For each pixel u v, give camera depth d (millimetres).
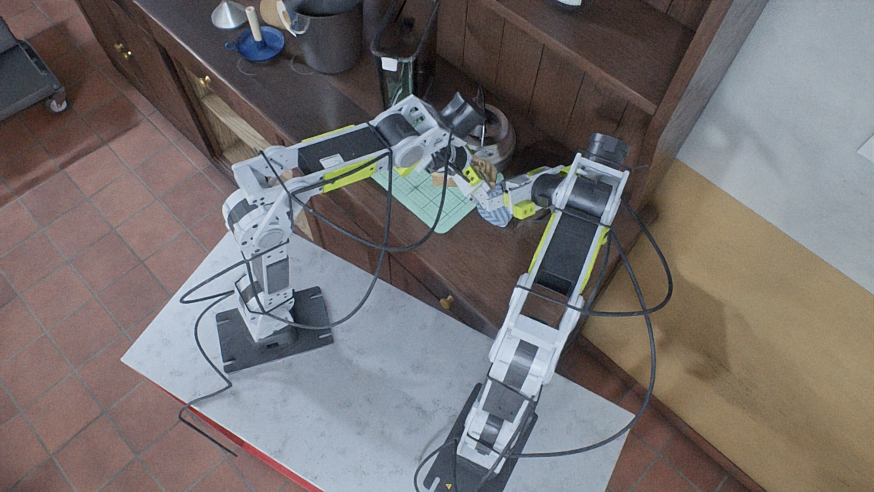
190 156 2536
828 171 1033
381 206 1374
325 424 1103
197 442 1980
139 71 2359
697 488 1942
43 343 2131
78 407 2026
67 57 2796
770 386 1528
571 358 2145
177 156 2534
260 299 1017
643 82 952
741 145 1131
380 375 1149
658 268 1557
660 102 933
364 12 1679
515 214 988
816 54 923
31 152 2531
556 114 1411
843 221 1074
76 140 2565
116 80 2733
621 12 1029
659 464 1976
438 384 1143
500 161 1376
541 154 1454
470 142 1346
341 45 1476
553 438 1099
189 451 1966
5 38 2356
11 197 2421
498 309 1258
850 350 1254
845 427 1418
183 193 2446
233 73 1560
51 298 2214
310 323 1186
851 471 1505
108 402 2036
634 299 1731
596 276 1300
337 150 862
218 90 1705
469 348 1179
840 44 887
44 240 2330
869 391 1288
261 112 1499
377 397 1129
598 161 912
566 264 768
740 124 1103
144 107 2659
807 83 962
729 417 1761
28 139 2563
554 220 806
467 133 966
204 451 1967
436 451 977
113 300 2216
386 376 1149
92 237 2340
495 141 1351
